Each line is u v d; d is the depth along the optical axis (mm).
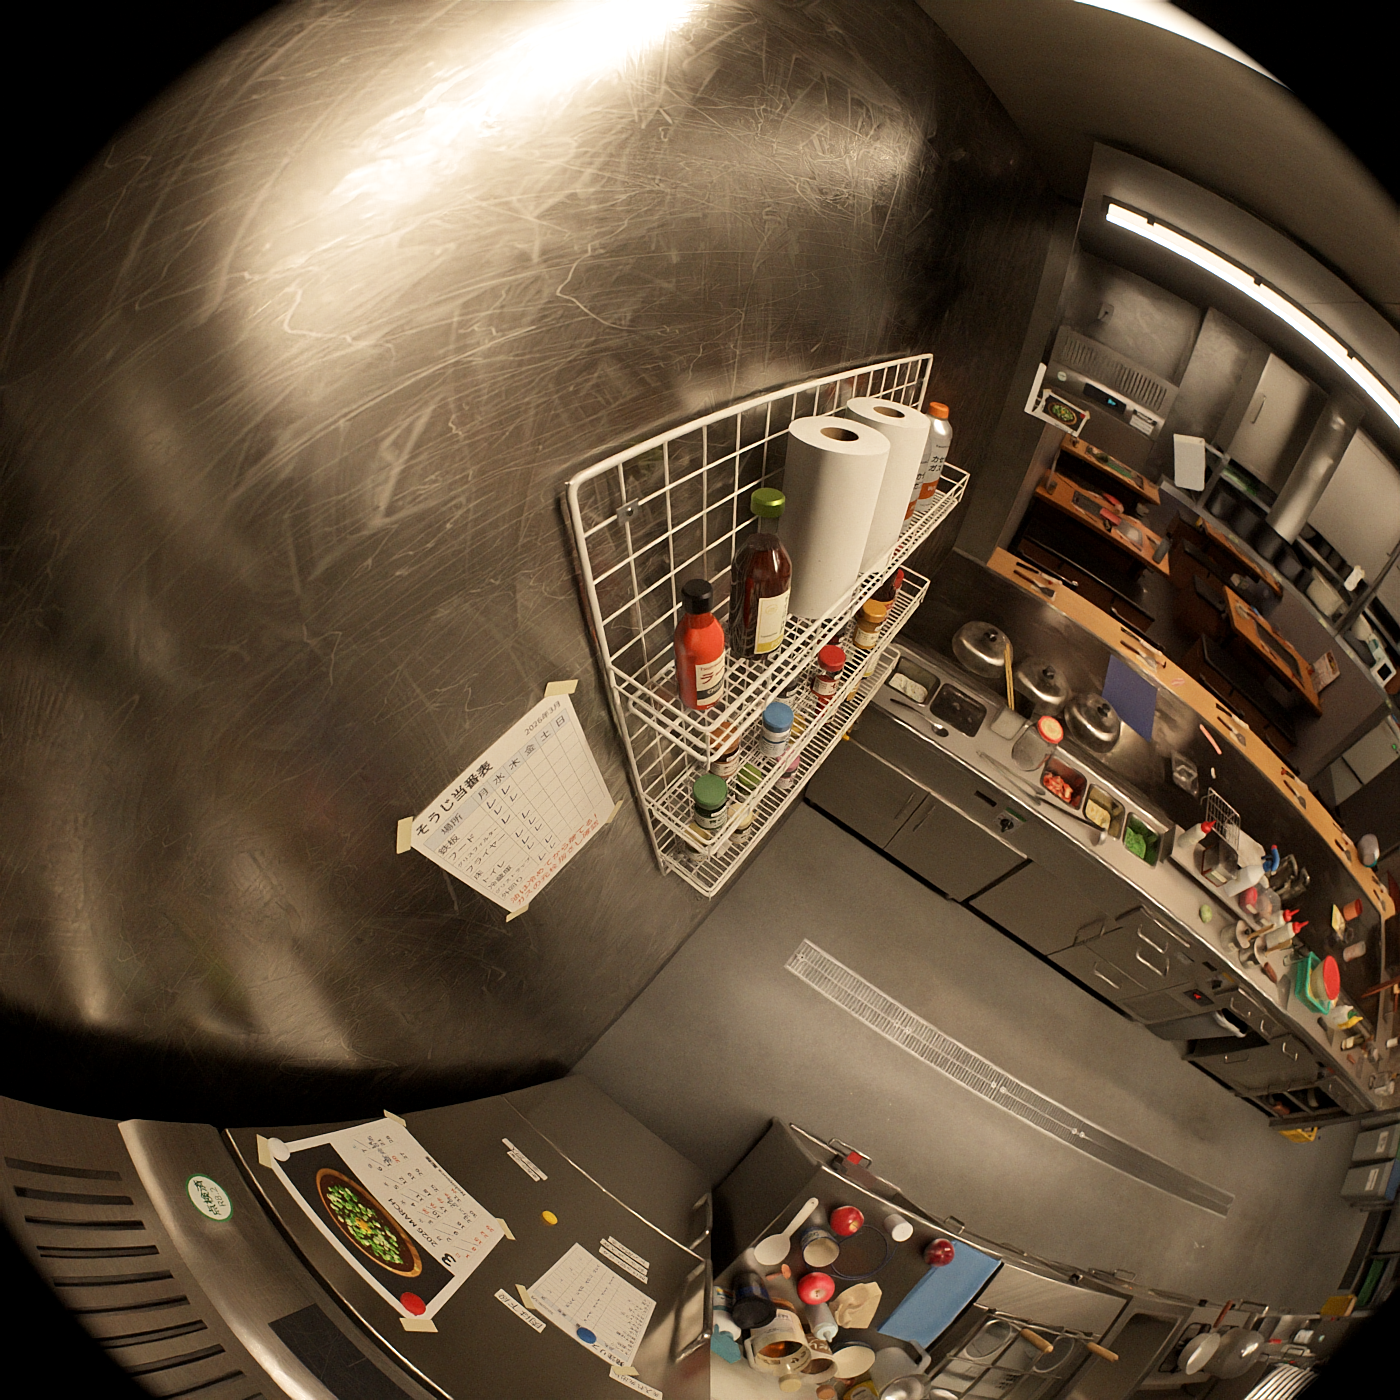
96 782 116
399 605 267
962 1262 630
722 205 227
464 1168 499
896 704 1474
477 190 122
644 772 688
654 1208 802
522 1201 521
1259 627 2306
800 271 333
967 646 1553
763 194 237
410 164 85
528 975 769
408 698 312
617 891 903
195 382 87
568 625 417
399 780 341
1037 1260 884
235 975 247
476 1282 283
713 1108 1535
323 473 176
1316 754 1835
